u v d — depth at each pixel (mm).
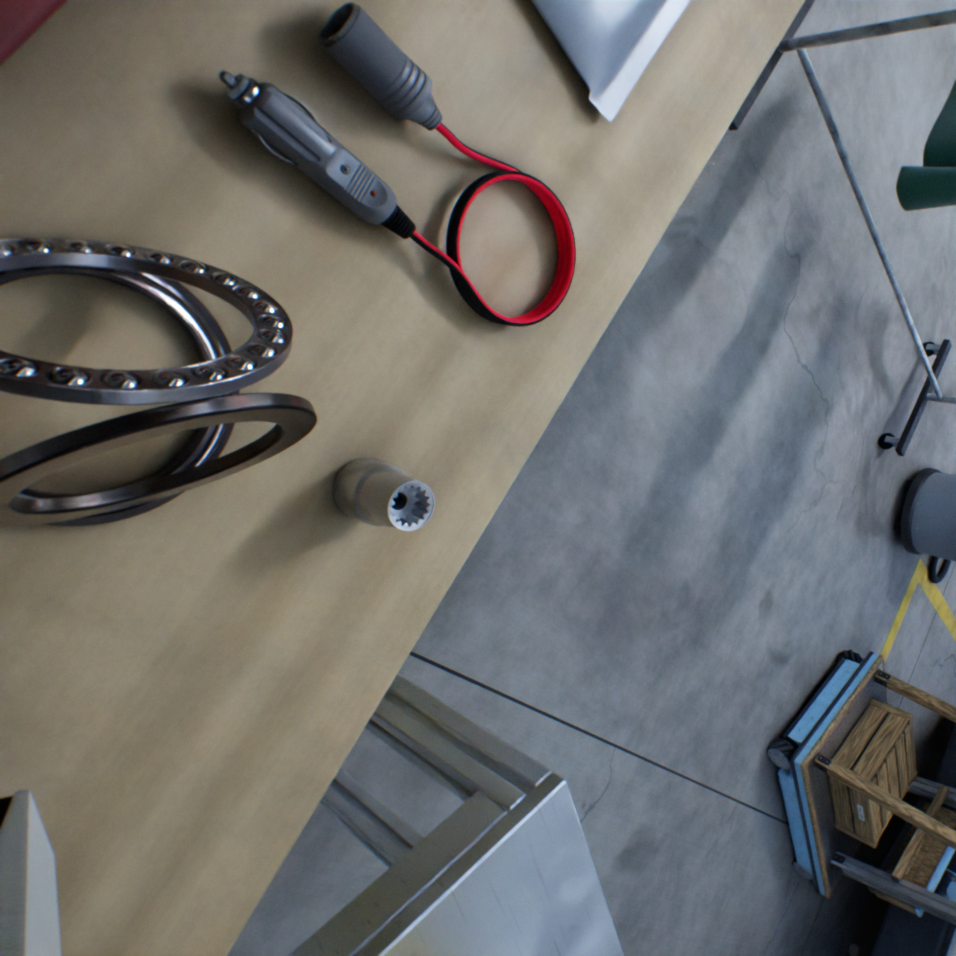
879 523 3001
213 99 308
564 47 421
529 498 1626
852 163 2351
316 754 397
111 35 281
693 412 1991
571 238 443
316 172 328
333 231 354
